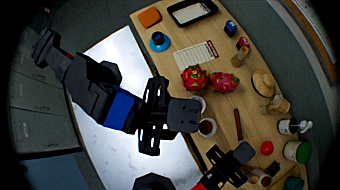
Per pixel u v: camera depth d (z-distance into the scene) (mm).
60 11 1873
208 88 577
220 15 623
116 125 223
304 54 332
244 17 547
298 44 339
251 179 409
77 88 206
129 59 721
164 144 649
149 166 639
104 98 193
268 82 480
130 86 699
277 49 461
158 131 274
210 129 535
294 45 361
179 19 625
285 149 491
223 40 602
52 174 803
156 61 609
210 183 313
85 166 1290
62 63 233
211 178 353
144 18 629
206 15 599
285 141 516
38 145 801
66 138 1219
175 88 586
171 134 309
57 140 1072
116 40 746
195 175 618
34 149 736
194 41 610
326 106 300
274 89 517
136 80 701
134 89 695
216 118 558
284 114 534
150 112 248
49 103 1152
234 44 596
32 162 655
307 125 343
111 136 671
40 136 867
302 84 400
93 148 669
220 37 605
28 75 910
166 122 220
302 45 323
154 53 615
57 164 924
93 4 1774
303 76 380
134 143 659
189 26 623
